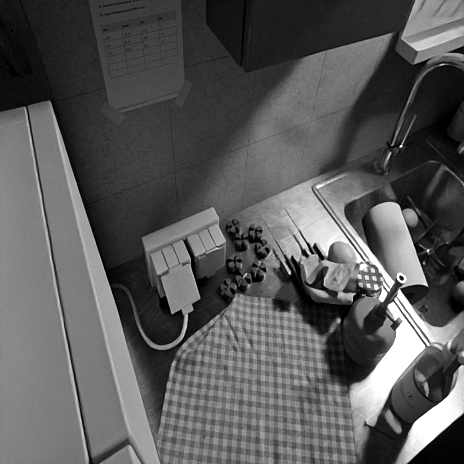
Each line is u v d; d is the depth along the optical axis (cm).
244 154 86.2
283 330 79.4
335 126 99.0
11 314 28.2
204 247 76.6
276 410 69.8
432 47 87.6
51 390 25.2
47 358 26.5
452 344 57.4
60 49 51.7
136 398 46.7
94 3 50.3
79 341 27.4
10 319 27.9
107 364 26.6
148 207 80.1
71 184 38.9
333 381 74.0
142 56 58.6
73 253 31.8
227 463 64.1
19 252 31.4
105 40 54.1
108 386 25.7
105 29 53.1
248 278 84.5
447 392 62.7
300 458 65.4
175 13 57.2
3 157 37.9
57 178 36.8
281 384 72.7
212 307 81.5
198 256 75.6
